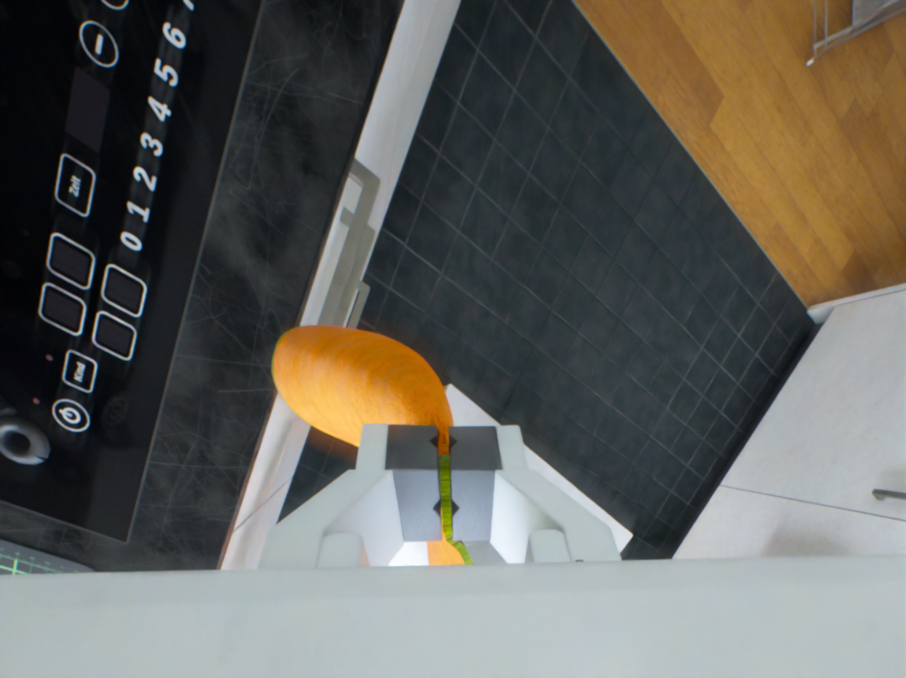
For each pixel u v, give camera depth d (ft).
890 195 4.345
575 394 4.291
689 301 4.222
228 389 1.190
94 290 1.034
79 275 1.015
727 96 3.594
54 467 1.154
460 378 3.929
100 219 0.988
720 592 0.171
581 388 4.282
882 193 4.313
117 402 1.134
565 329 4.007
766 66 3.583
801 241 4.286
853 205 4.281
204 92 0.952
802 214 4.177
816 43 3.554
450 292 3.624
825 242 4.359
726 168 3.820
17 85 0.877
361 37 0.983
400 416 0.354
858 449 3.677
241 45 0.938
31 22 0.850
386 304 3.533
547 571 0.173
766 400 4.932
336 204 1.128
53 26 0.860
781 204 4.082
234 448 1.253
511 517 0.262
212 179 1.012
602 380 4.308
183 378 1.152
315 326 0.749
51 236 0.977
